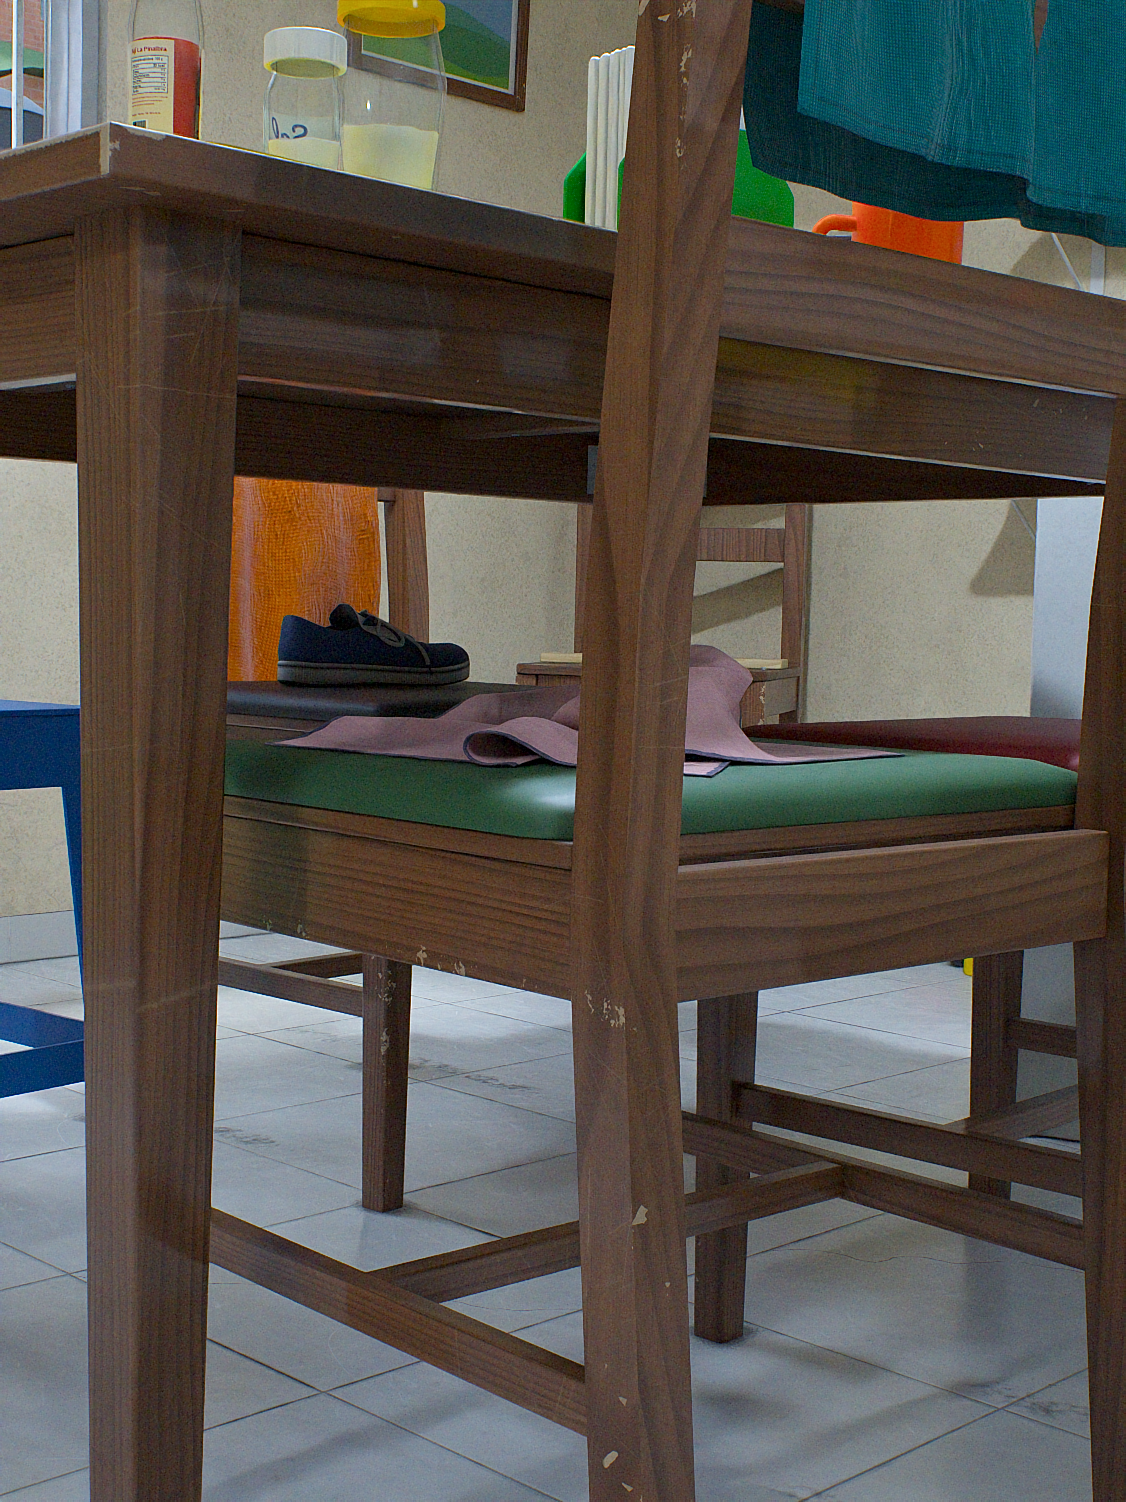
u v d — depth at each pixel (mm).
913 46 882
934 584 3493
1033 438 1534
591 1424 891
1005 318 998
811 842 999
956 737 1385
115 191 924
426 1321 991
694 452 860
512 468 2043
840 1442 1333
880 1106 2261
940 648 3489
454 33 3506
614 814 868
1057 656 2104
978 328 984
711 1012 1499
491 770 988
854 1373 1456
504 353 1147
